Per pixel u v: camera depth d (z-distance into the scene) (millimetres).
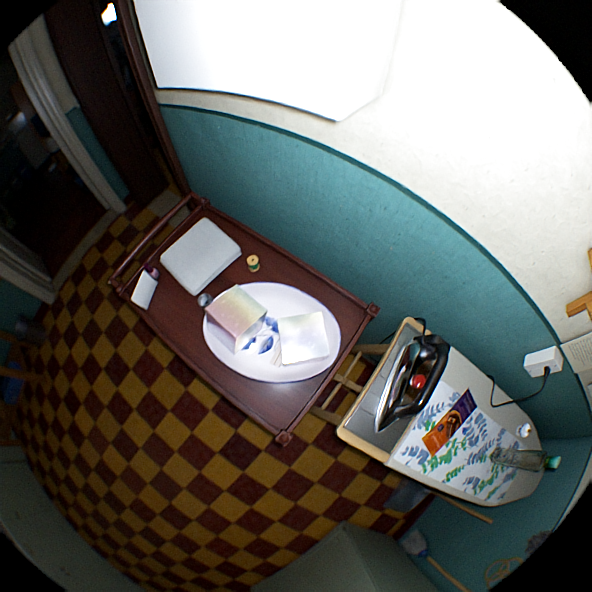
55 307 1503
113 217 1817
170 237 756
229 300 556
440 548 449
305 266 702
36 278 1354
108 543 715
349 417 478
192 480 1088
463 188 266
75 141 992
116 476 1039
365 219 489
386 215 437
